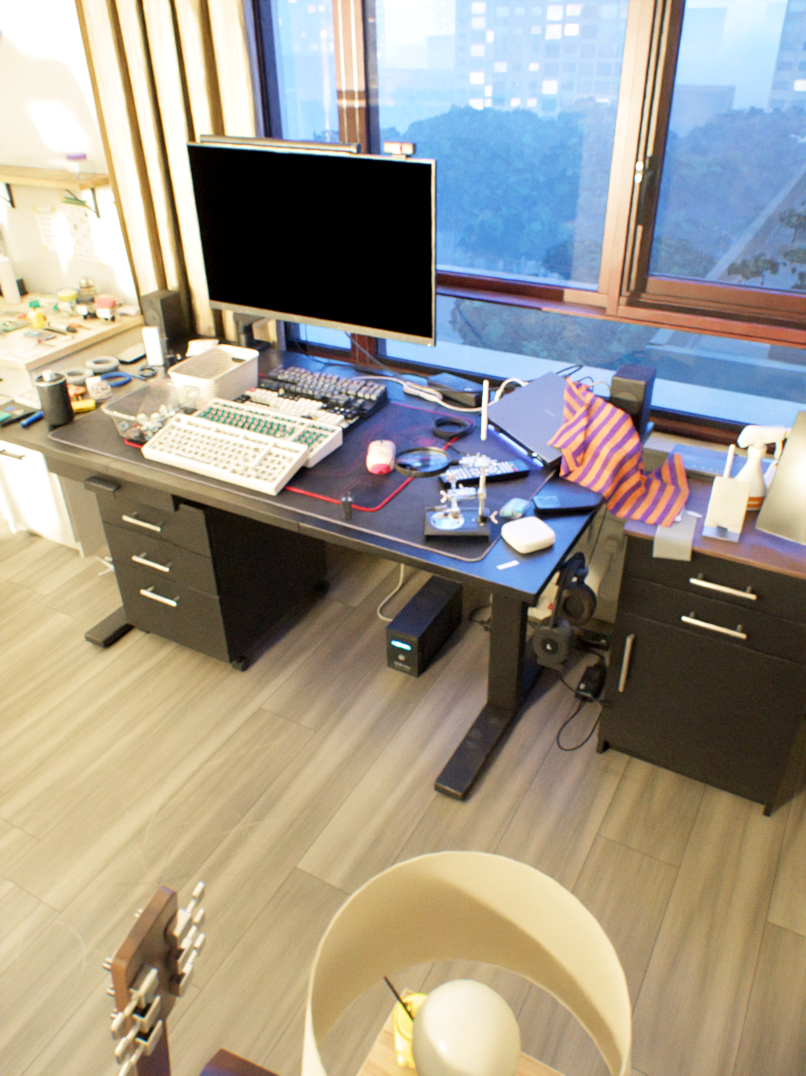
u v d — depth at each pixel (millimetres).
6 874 1897
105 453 2013
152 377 2418
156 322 2601
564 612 1827
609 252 2145
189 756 2180
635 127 1909
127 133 2504
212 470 1885
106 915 1807
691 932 1746
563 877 1861
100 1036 1597
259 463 1885
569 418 1943
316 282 2129
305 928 1772
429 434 2053
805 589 1639
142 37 2328
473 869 511
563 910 491
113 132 2546
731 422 2205
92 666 2482
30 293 3138
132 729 2265
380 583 2800
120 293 2982
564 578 1656
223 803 2051
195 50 2259
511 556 1617
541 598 2658
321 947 455
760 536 1729
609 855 1905
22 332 2771
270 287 2209
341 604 2708
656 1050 1554
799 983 1653
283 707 2323
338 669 2448
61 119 2727
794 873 1857
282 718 2288
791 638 1705
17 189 2985
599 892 1828
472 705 2314
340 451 1988
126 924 1789
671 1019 1600
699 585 1713
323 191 1991
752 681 1801
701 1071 1523
